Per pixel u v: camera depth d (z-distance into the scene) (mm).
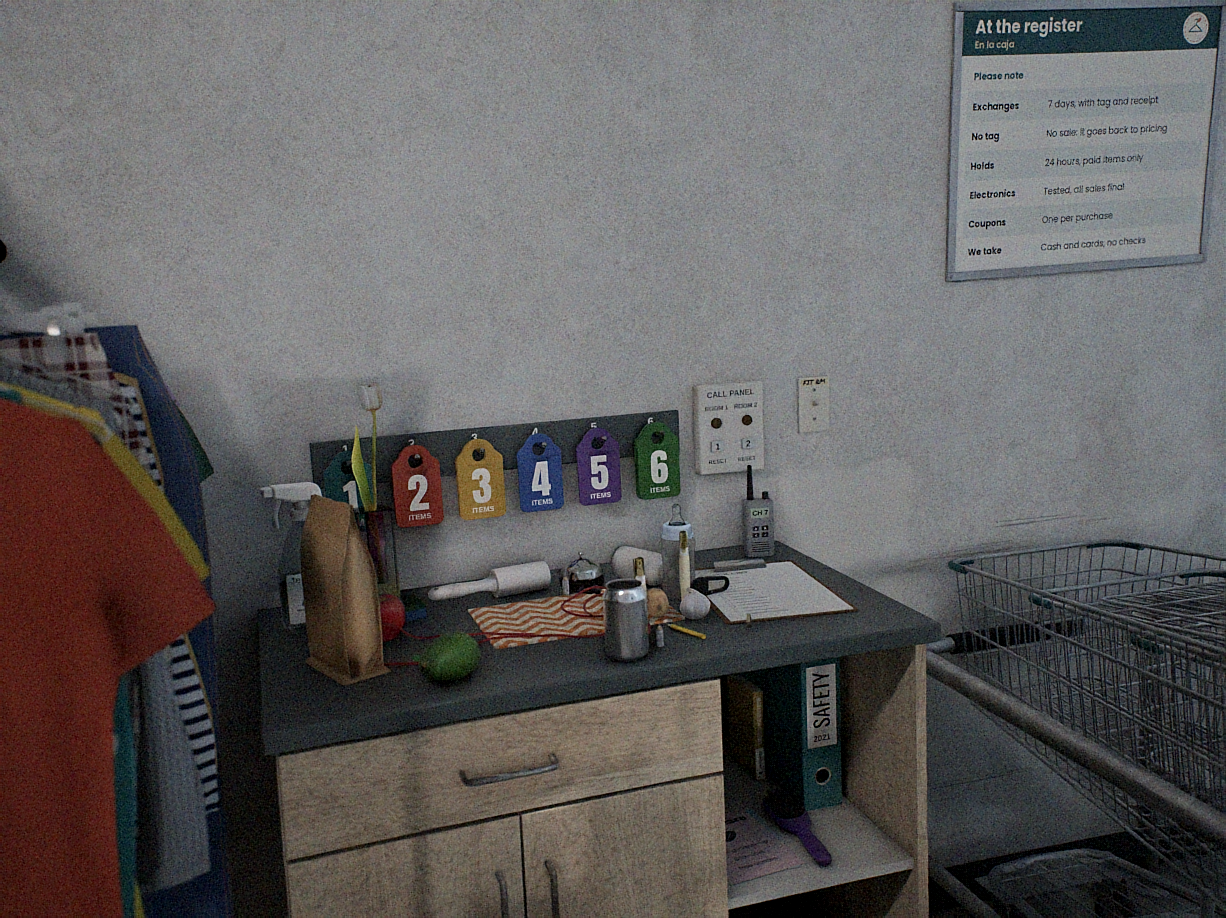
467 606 1954
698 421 2175
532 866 1622
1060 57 2308
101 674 1019
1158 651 1785
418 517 2007
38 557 984
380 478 2014
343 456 1968
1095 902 2475
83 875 1042
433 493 2009
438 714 1538
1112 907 2421
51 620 998
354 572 1604
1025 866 2440
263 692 1610
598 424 2125
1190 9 2380
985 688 1963
